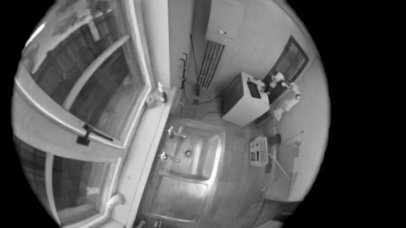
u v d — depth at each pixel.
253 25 0.687
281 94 1.363
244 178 1.286
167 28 0.383
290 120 1.070
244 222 0.693
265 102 1.061
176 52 0.664
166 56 0.551
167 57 0.556
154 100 0.700
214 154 0.781
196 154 0.920
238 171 1.375
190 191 0.623
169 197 0.605
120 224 0.310
